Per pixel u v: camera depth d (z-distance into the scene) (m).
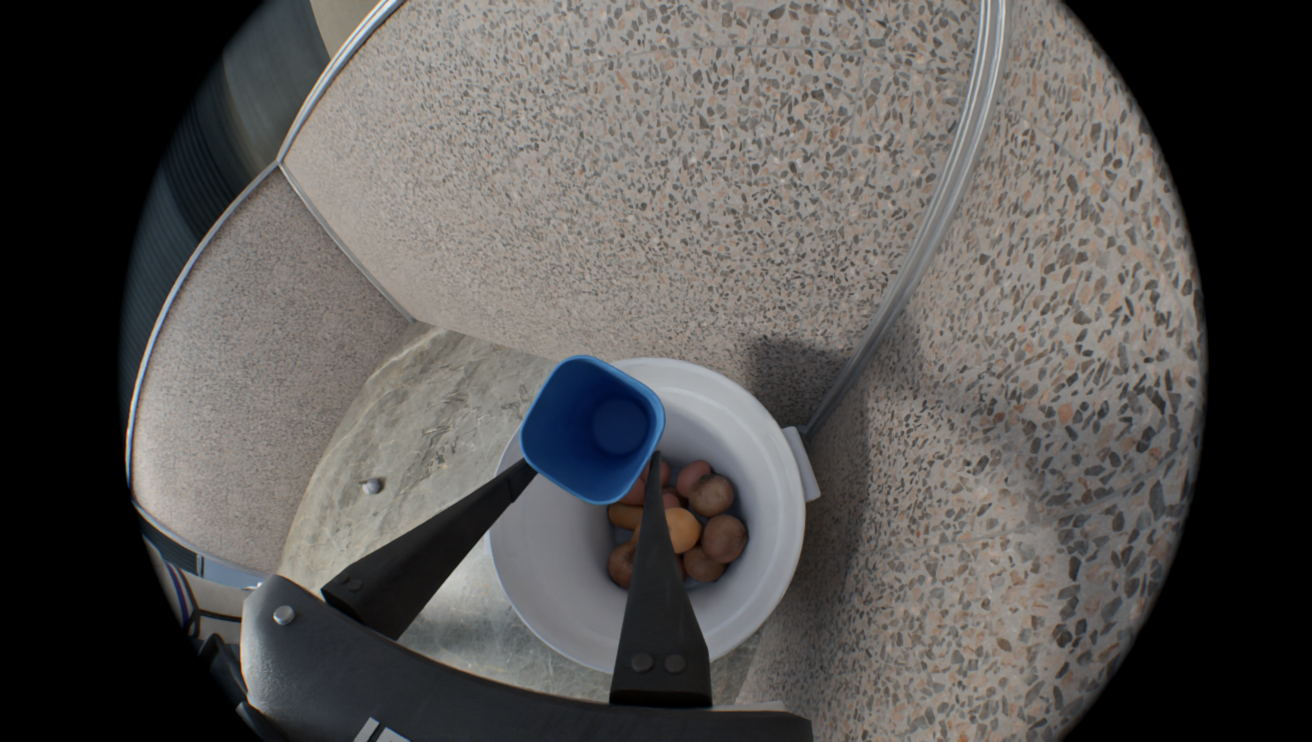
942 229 0.207
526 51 0.211
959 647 0.082
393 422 0.838
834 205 0.258
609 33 0.186
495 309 0.731
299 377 0.703
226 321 0.410
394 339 1.059
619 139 0.279
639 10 0.164
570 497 0.443
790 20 0.141
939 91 0.133
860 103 0.174
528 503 0.347
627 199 0.342
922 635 0.115
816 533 0.401
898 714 0.089
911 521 0.183
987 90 0.103
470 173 0.374
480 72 0.235
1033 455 0.088
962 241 0.180
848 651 0.182
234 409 0.464
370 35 0.173
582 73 0.225
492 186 0.386
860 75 0.155
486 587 0.554
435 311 0.927
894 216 0.238
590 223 0.394
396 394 0.902
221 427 0.411
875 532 0.233
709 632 0.248
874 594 0.190
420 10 0.158
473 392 0.851
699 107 0.228
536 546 0.331
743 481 0.452
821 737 0.136
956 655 0.081
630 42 0.191
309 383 0.743
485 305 0.734
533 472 0.154
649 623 0.056
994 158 0.125
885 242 0.263
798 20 0.139
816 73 0.169
